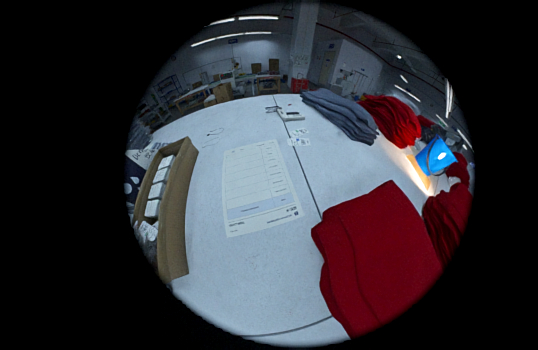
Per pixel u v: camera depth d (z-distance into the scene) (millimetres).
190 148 240
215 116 435
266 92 3063
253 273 149
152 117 1977
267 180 274
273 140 359
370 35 2026
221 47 1821
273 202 245
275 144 349
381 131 570
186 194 201
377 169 362
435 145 320
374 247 122
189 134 341
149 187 128
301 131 410
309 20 1022
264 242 193
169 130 351
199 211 194
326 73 3519
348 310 69
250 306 98
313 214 243
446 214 137
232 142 336
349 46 1976
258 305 104
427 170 410
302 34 1463
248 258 166
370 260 110
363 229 146
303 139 383
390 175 358
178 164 181
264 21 1404
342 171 327
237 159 296
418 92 3207
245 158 302
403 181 355
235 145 329
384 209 153
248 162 296
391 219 136
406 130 389
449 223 112
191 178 235
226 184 248
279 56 3289
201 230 171
